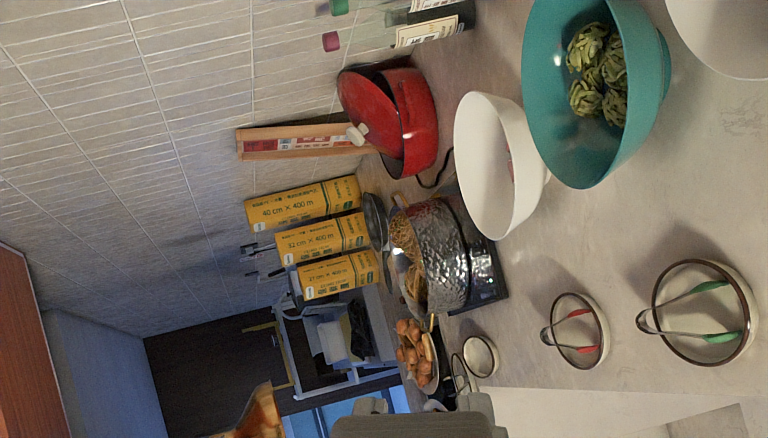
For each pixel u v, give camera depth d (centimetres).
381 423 13.6
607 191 95.2
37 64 121.6
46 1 104.5
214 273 389.5
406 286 168.8
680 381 90.1
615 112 79.7
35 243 233.5
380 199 223.5
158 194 215.4
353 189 249.6
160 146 175.7
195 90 149.0
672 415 177.5
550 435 174.6
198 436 644.9
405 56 160.2
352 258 254.6
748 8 58.7
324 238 249.7
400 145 158.5
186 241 290.7
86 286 329.8
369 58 156.0
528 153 101.2
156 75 137.2
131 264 307.2
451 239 150.2
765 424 179.5
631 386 102.3
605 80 78.0
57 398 235.2
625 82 76.1
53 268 276.0
